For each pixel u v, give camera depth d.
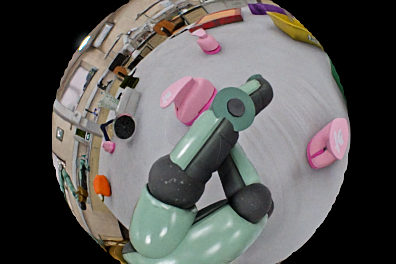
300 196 0.069
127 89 0.283
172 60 0.296
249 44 0.163
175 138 0.180
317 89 0.080
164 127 0.204
